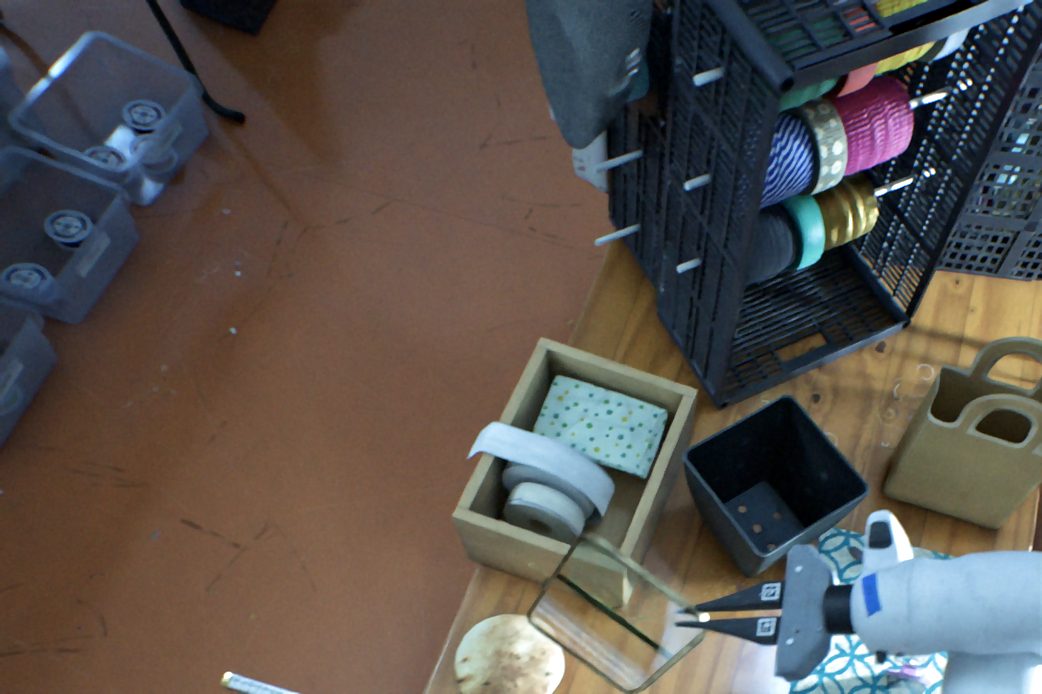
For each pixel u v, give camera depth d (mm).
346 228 2423
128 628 1970
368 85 2624
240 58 2622
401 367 2269
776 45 874
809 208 1195
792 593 823
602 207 2510
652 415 1252
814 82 878
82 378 2196
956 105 1229
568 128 1148
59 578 2003
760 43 868
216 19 2649
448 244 2425
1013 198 1363
